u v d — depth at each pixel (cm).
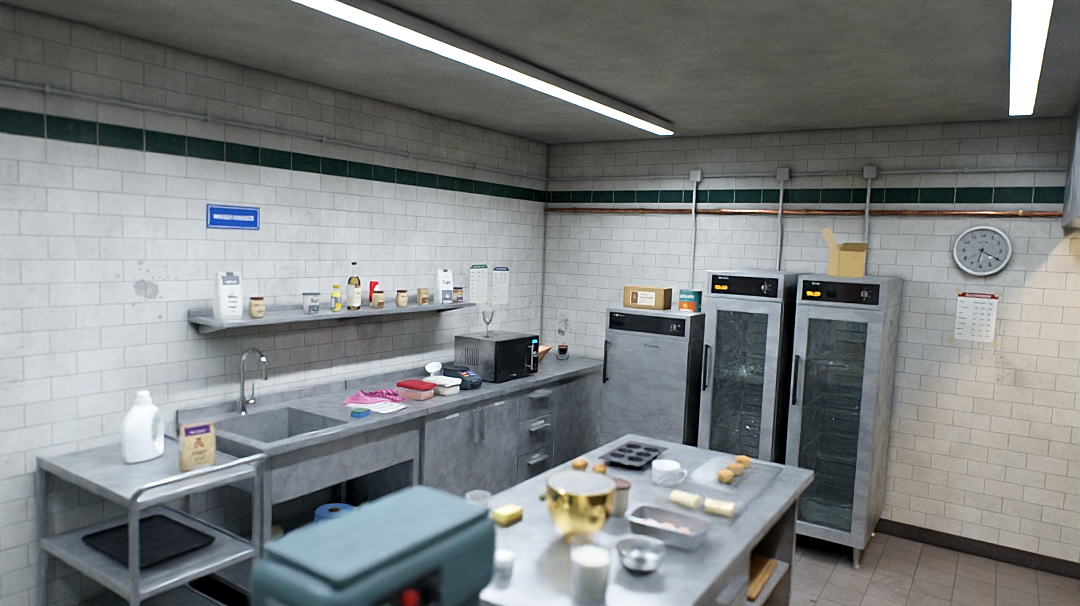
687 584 199.3
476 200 526.7
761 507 261.7
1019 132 418.3
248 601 352.2
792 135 490.2
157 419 305.2
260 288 379.5
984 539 438.8
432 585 144.1
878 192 461.7
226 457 303.7
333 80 387.1
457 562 152.8
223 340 363.9
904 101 383.1
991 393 432.8
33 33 283.4
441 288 465.3
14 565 293.1
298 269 399.0
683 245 538.7
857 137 467.3
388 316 460.7
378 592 133.7
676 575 204.6
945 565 425.3
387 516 156.2
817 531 420.1
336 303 393.2
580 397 545.2
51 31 288.6
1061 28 254.2
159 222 331.6
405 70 357.4
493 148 538.7
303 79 387.6
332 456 344.6
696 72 338.2
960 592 391.5
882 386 415.5
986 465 436.2
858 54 297.2
